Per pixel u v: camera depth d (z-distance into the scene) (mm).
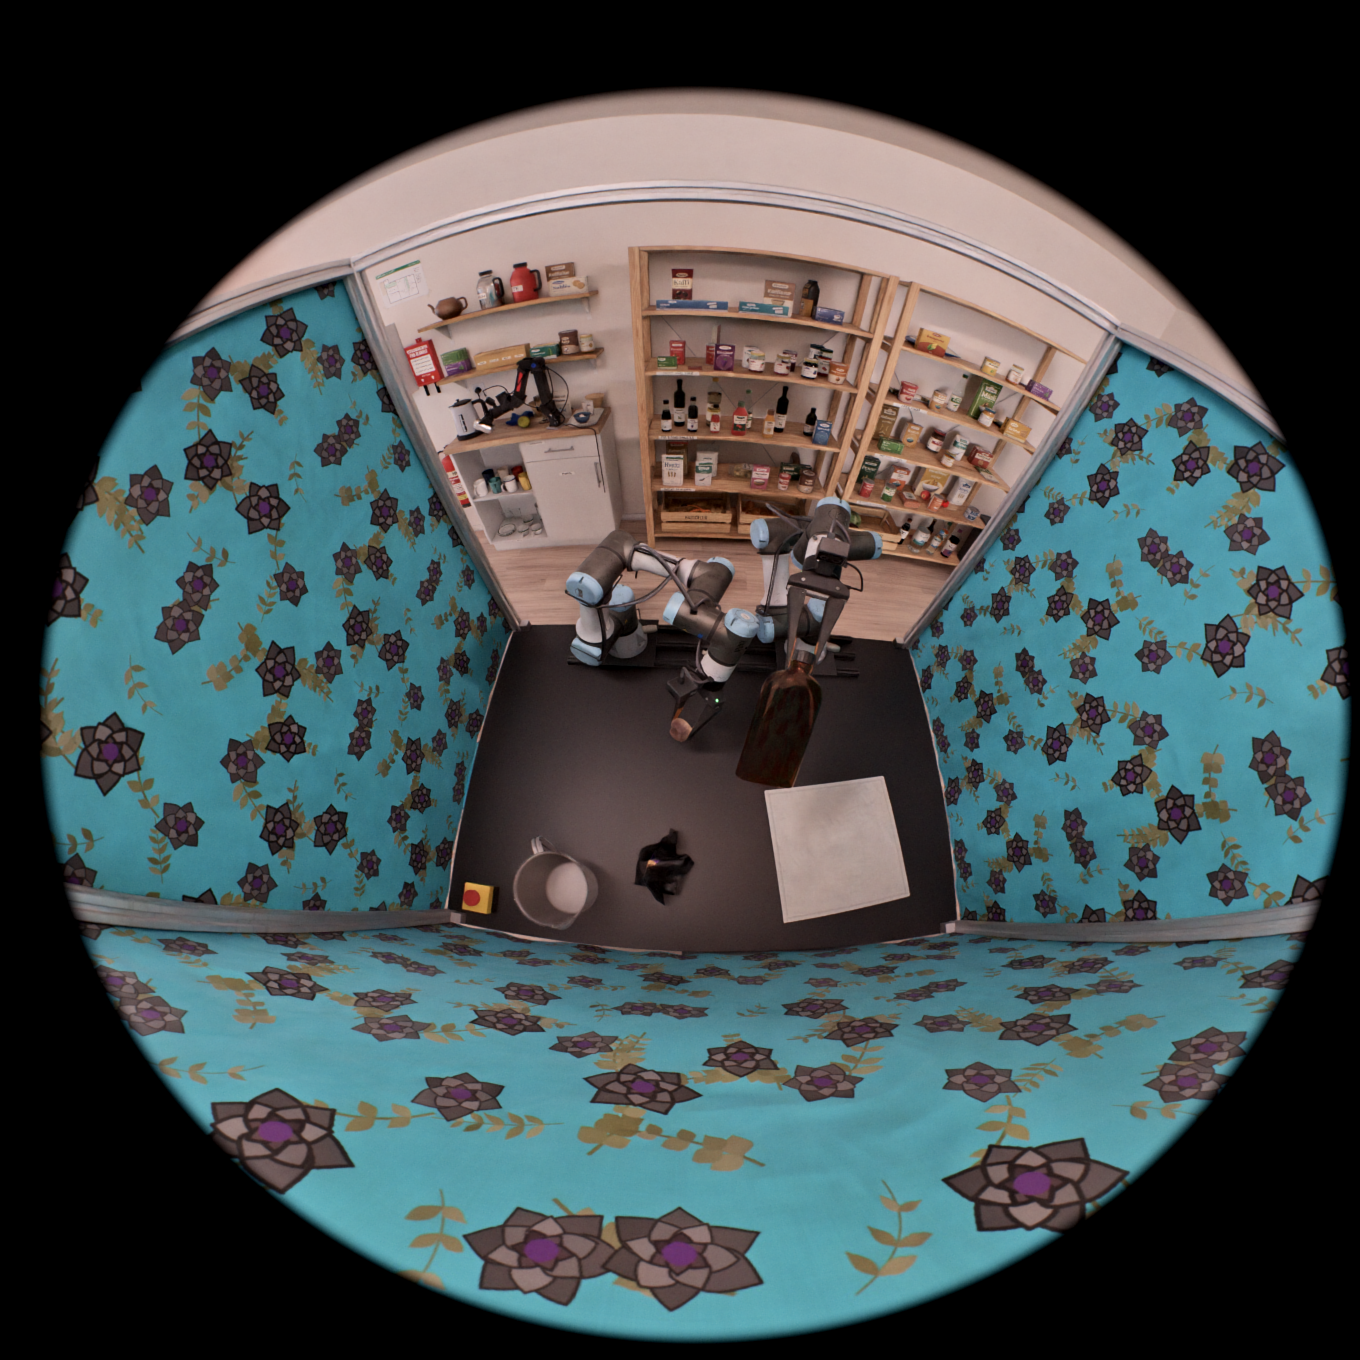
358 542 484
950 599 925
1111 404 310
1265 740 170
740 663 1087
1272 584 145
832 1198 85
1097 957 310
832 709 1052
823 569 534
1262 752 174
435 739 783
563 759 964
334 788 479
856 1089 192
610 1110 169
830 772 967
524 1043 254
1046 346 1024
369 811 561
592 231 843
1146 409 250
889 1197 78
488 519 2205
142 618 155
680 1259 55
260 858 315
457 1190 72
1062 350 843
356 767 532
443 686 803
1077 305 212
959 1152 96
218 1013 106
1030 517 591
